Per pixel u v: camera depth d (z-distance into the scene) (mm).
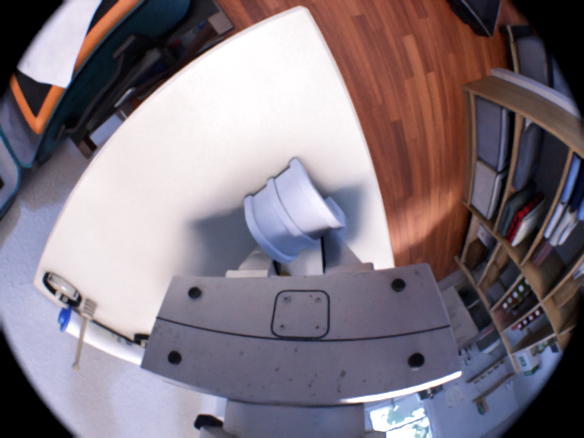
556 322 360
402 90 790
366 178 145
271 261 126
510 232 813
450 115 878
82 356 208
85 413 126
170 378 58
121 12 114
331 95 107
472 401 1156
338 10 556
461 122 907
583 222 304
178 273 179
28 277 167
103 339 227
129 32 133
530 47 315
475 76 720
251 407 52
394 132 922
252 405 53
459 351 1518
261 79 97
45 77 110
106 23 115
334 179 142
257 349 68
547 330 504
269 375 60
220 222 150
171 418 288
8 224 144
